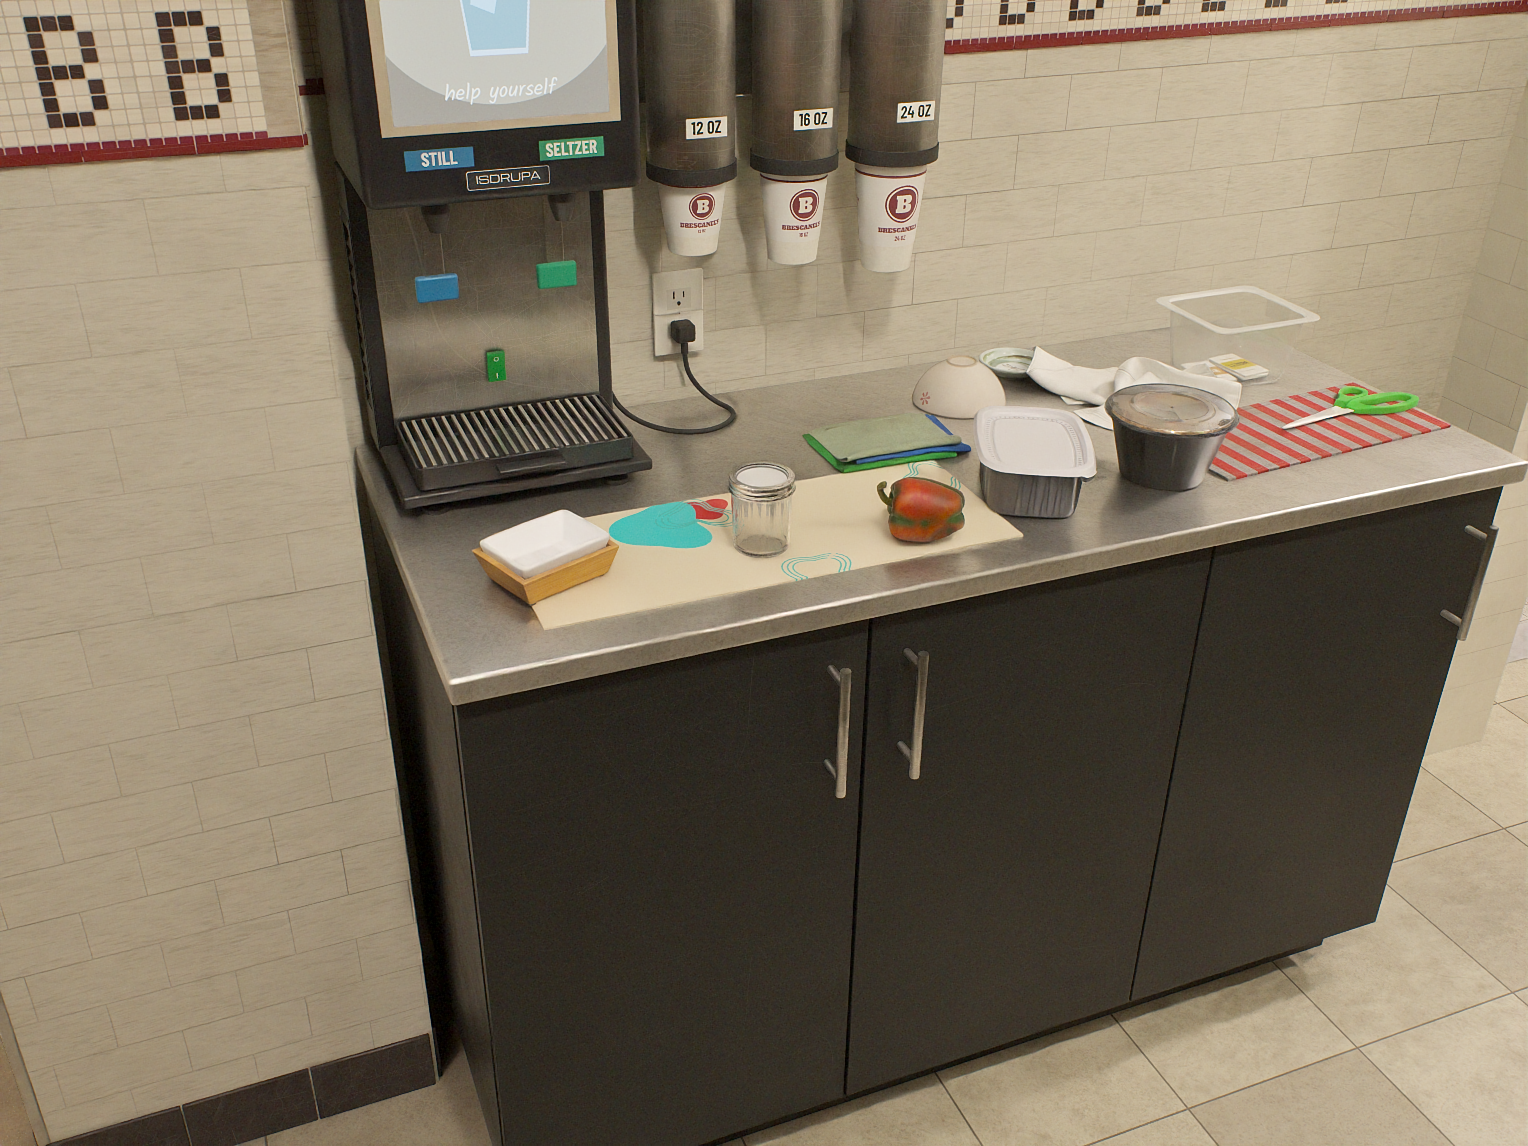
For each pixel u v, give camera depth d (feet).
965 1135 6.618
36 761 5.335
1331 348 8.003
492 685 4.588
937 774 5.656
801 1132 6.621
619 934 5.400
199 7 4.397
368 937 6.301
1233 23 6.778
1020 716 5.684
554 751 4.889
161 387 4.882
